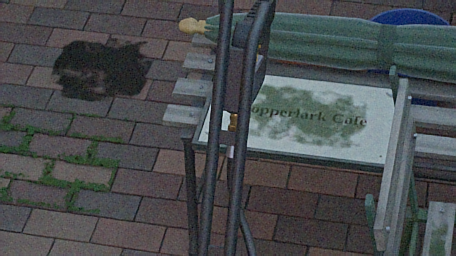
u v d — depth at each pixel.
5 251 3.413
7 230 3.473
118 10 4.185
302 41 3.179
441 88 3.160
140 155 3.669
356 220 3.446
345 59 3.147
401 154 2.544
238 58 2.079
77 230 3.461
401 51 3.128
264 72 2.282
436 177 3.326
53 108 3.836
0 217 3.507
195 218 3.277
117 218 3.490
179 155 3.662
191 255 3.357
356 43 3.131
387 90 3.136
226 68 2.080
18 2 4.241
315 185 3.550
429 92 3.151
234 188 2.115
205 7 4.178
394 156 2.468
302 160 2.974
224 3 2.049
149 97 3.855
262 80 2.274
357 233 3.410
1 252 3.411
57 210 3.523
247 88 2.071
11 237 3.450
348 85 3.156
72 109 3.829
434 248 2.770
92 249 3.406
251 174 3.592
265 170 3.602
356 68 3.187
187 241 3.415
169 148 3.688
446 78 3.141
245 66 2.064
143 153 3.675
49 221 3.490
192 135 3.097
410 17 3.746
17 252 3.408
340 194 3.521
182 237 3.426
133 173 3.615
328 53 3.159
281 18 3.185
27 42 4.079
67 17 4.167
